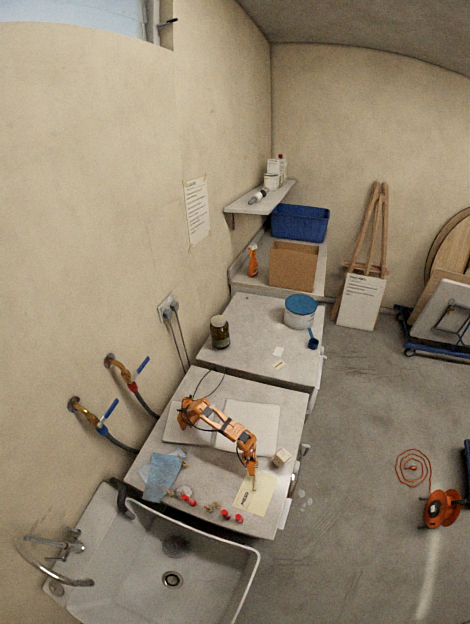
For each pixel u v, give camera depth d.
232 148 1.251
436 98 1.190
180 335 1.128
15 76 0.189
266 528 0.573
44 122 0.313
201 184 1.027
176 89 0.661
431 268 1.960
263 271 1.698
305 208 2.268
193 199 0.994
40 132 0.316
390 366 2.067
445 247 1.798
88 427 0.618
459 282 1.527
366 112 1.557
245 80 1.164
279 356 1.153
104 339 0.664
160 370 1.002
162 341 0.985
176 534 0.737
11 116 0.236
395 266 2.336
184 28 0.528
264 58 1.356
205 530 1.111
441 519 0.787
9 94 0.203
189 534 0.742
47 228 0.419
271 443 0.812
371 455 1.436
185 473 0.728
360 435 1.576
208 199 1.129
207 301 1.361
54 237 0.444
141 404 0.818
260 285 1.557
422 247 2.097
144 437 0.932
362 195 2.047
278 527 0.627
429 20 0.430
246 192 1.637
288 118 1.827
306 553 0.963
